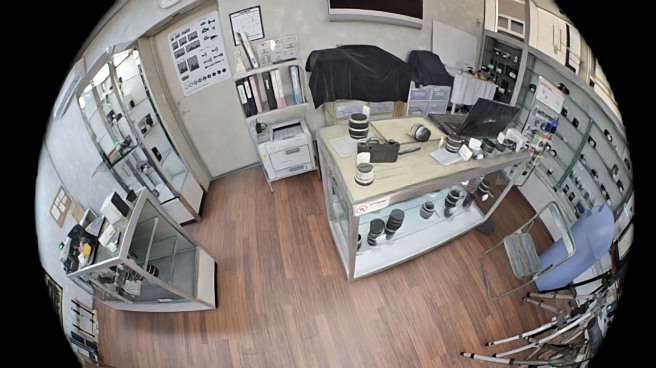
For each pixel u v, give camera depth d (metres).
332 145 0.672
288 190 1.838
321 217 1.611
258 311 1.121
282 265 1.348
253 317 1.091
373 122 0.776
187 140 1.546
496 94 1.573
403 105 1.503
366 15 0.958
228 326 1.032
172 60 0.898
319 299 1.178
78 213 0.768
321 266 1.333
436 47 1.291
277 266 1.344
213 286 1.151
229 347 0.929
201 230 1.580
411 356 0.872
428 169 0.574
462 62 1.433
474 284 1.109
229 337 0.978
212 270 1.221
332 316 1.100
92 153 0.721
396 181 0.544
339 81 1.177
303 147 1.523
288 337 1.010
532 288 0.928
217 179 2.057
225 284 1.243
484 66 1.330
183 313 1.045
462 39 1.202
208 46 0.989
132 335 0.740
